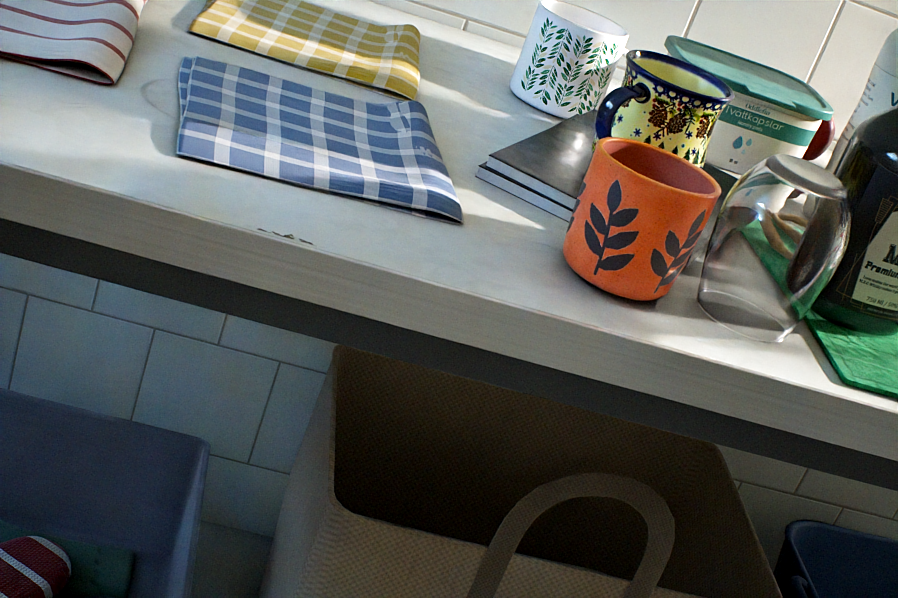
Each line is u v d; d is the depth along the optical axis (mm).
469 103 1151
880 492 1686
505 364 874
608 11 1379
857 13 1390
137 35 1027
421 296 800
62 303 1509
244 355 1551
